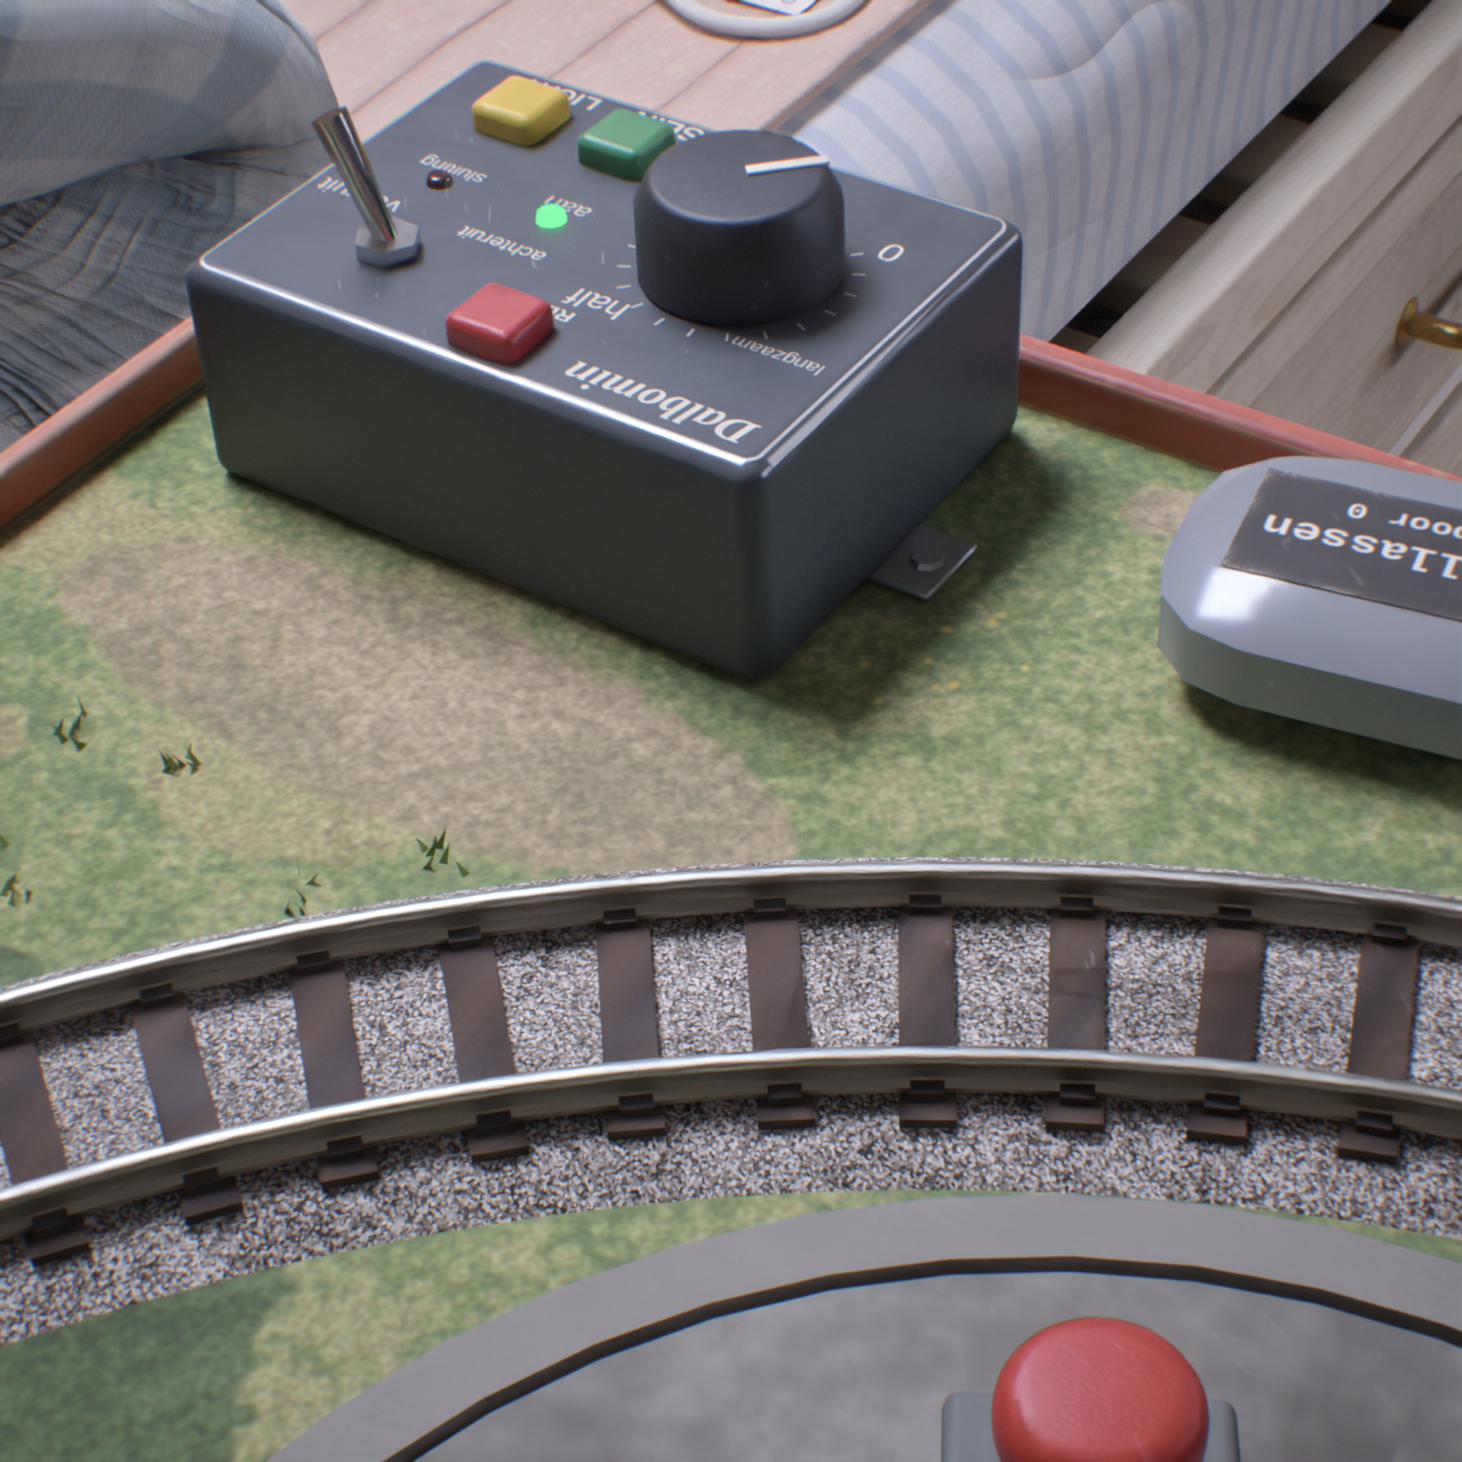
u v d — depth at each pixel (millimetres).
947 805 441
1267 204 1136
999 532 490
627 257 479
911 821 439
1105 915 418
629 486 450
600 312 467
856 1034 403
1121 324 1079
